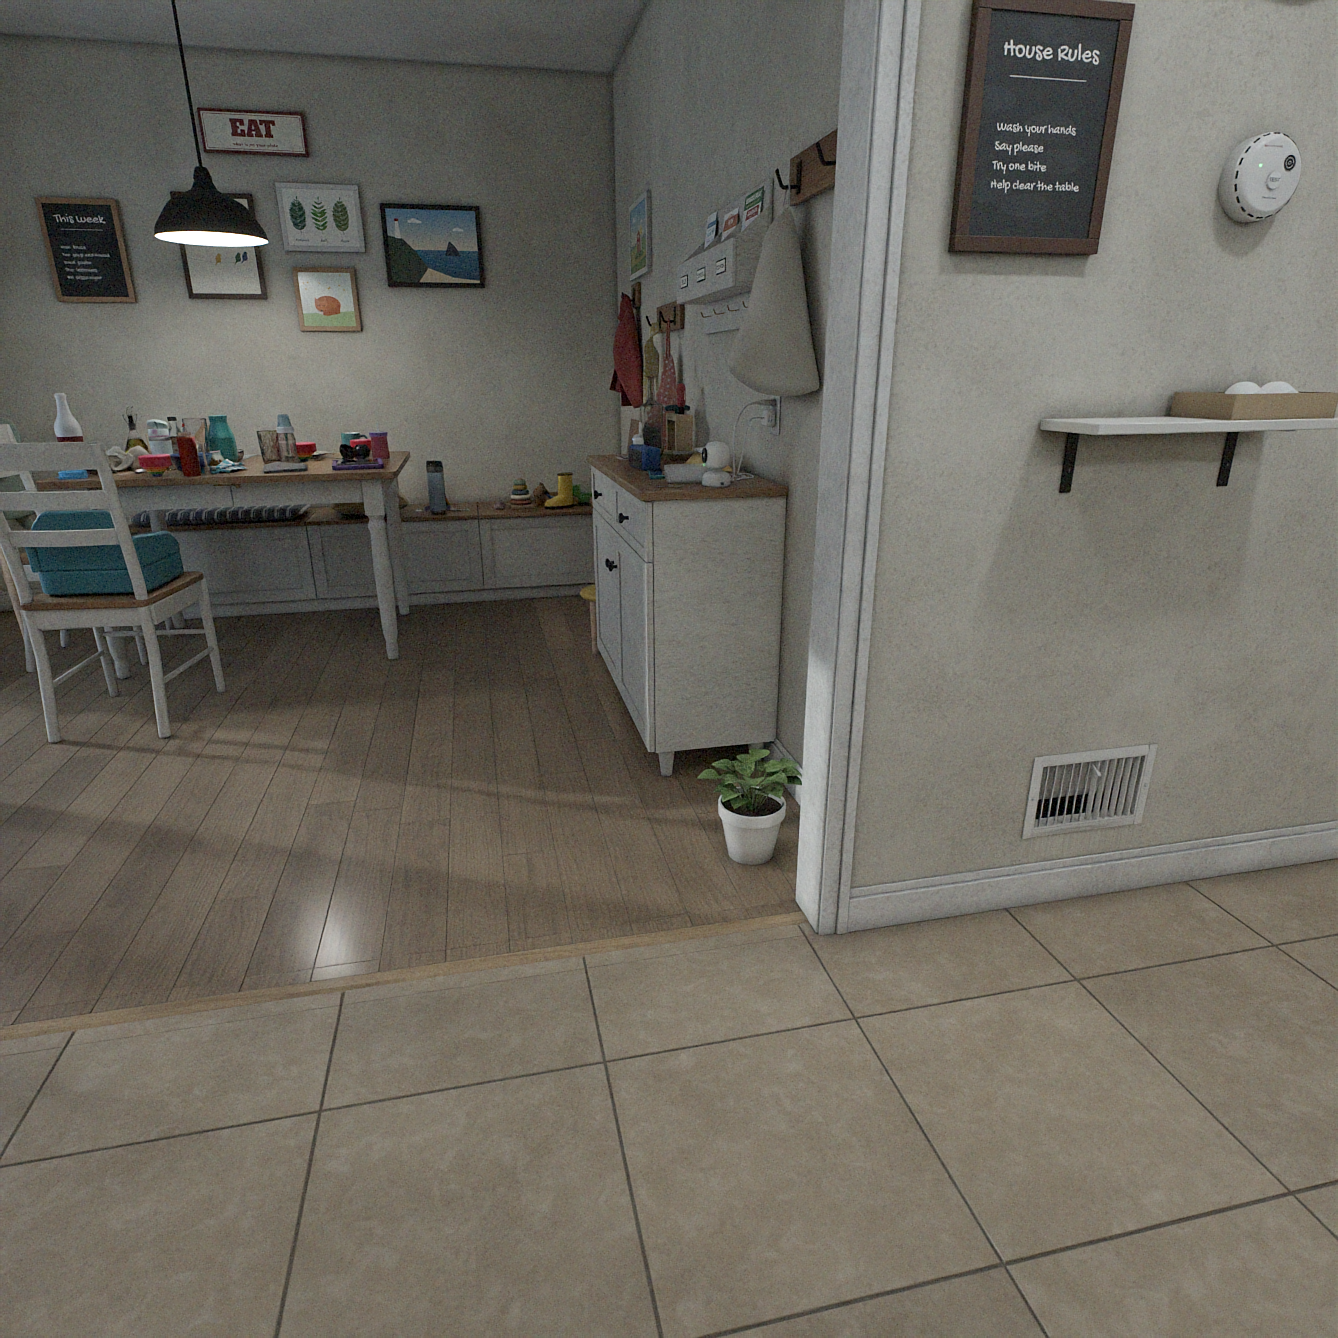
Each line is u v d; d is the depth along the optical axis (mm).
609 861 2014
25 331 3848
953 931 1755
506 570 4270
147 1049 1462
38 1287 1082
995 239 1338
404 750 2615
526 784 2394
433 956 1690
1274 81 1372
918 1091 1366
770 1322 1038
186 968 1661
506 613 4096
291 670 3328
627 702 2668
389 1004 1563
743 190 2352
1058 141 1312
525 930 1767
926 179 1305
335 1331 1030
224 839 2121
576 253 4235
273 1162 1251
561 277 4257
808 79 1878
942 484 1479
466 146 3983
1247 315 1500
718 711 2374
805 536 2108
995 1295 1065
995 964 1657
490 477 4502
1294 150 1375
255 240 3292
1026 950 1696
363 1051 1455
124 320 3916
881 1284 1078
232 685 3172
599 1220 1162
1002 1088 1371
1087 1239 1132
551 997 1577
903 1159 1249
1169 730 1777
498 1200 1191
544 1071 1412
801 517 2124
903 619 1551
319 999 1576
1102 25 1270
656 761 2529
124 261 3826
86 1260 1114
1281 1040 1465
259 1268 1103
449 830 2157
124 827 2181
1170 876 1903
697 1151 1264
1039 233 1354
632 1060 1432
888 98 1247
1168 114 1353
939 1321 1036
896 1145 1271
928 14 1230
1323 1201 1182
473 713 2896
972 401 1441
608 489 2741
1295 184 1394
